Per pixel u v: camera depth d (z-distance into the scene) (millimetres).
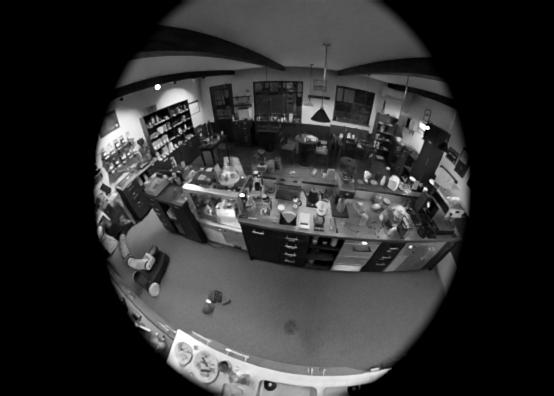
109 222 883
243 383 452
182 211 1773
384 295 1580
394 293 1565
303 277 1915
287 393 608
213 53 841
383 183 1748
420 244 1322
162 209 1900
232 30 747
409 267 1641
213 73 3065
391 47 711
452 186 1942
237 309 1563
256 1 424
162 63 1029
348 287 1757
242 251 2214
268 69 3922
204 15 453
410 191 1681
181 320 1325
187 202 1767
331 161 4452
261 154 1864
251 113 4758
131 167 2295
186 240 2276
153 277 1525
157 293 1473
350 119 4351
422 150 2709
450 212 1074
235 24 654
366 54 1149
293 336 1347
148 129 2753
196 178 1778
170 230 2271
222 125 5244
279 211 1672
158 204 1850
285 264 2070
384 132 4094
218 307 1551
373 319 1374
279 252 1831
